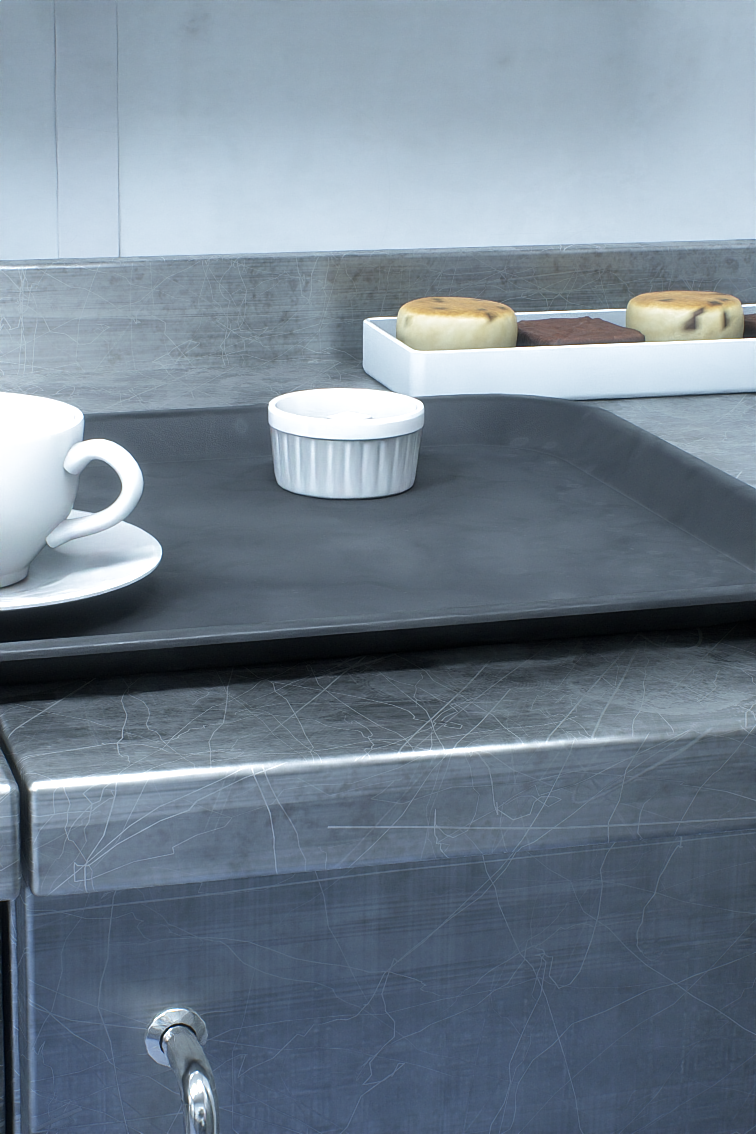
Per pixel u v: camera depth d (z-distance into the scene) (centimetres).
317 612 99.7
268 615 99.2
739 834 93.2
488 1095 93.1
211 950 88.6
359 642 94.1
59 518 98.7
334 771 85.4
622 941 93.0
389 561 106.8
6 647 88.7
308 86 145.6
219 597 101.4
